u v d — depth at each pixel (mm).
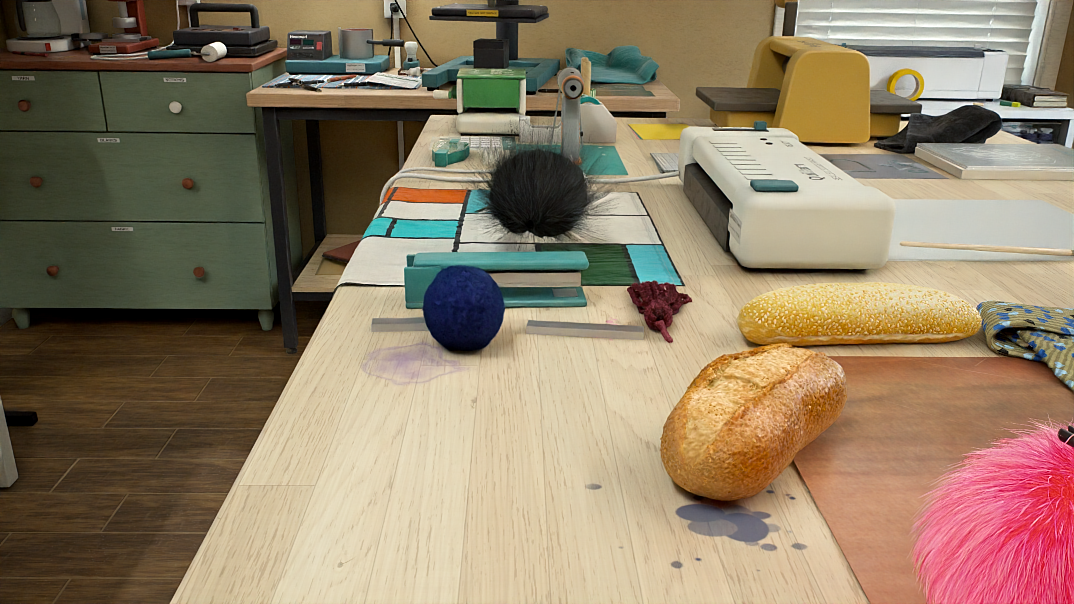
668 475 514
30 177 2738
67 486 2107
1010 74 3194
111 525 1969
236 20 3031
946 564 359
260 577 425
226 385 2606
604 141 1405
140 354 2793
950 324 682
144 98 2661
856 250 825
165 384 2606
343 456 527
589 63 1471
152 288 2875
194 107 2673
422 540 454
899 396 608
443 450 536
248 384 2614
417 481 504
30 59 2639
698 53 3101
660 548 451
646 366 649
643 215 1019
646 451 538
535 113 2567
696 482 473
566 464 523
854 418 578
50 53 2791
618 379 629
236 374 2674
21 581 1790
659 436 555
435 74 2550
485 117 1434
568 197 817
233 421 2409
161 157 2725
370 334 695
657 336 700
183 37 2745
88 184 2750
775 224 815
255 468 514
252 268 2858
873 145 1425
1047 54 3115
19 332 2936
